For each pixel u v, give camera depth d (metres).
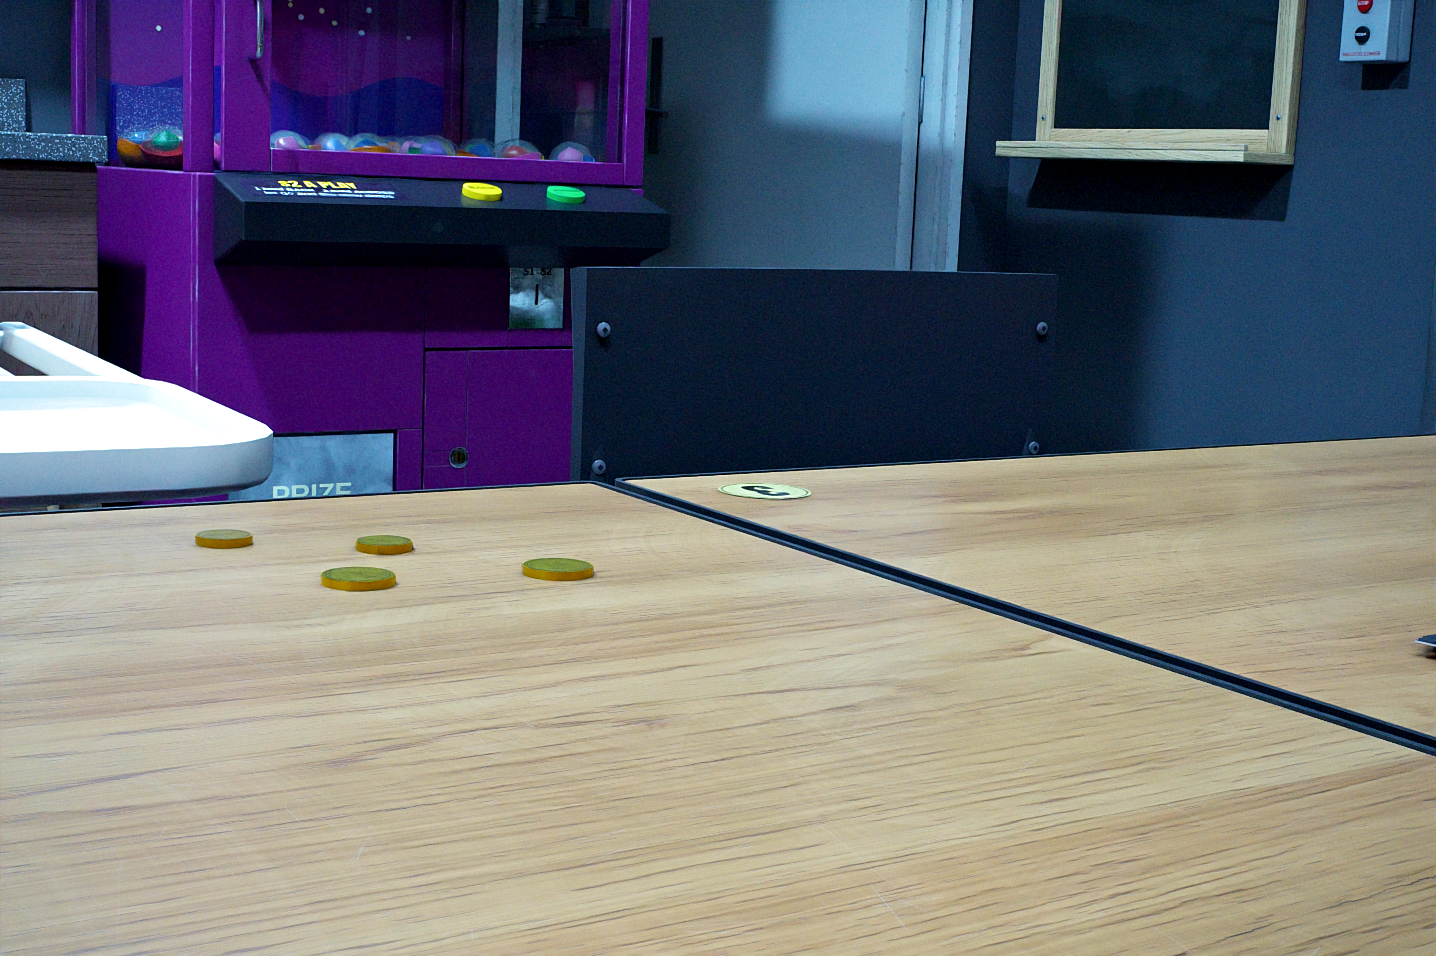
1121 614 0.637
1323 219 3.124
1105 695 0.533
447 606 0.607
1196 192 3.357
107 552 0.666
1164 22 3.380
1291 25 3.128
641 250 2.499
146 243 2.460
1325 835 0.422
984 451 1.415
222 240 2.259
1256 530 0.811
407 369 2.452
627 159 2.576
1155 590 0.678
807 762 0.460
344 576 0.630
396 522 0.746
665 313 1.263
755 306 1.309
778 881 0.381
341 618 0.585
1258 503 0.883
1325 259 3.125
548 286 2.539
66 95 2.797
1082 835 0.416
